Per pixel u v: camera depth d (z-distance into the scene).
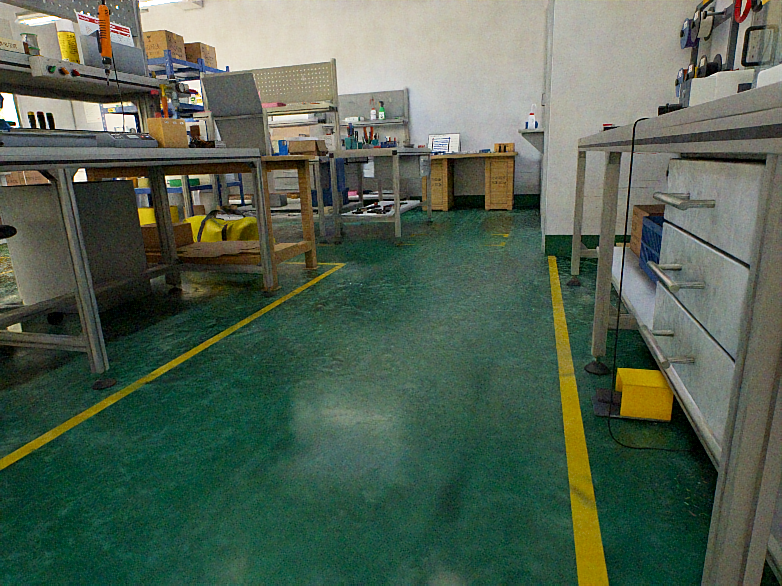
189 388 1.700
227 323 2.374
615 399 1.417
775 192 0.436
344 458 1.266
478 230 4.884
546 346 1.931
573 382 1.623
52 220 2.526
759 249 0.464
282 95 4.846
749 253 0.514
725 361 0.566
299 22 7.178
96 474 1.244
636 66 3.134
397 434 1.365
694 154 0.766
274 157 2.838
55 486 1.203
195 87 7.895
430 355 1.892
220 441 1.368
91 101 2.692
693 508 1.041
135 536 1.029
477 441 1.316
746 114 0.504
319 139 4.965
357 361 1.866
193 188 5.105
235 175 8.108
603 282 1.619
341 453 1.288
